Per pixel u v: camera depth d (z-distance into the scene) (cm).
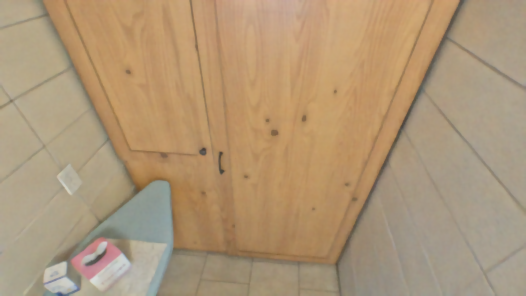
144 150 124.4
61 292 85.9
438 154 79.4
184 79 96.5
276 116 105.5
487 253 58.5
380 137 107.5
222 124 109.3
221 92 99.0
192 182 139.7
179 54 90.2
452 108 74.6
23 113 80.2
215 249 189.2
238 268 183.1
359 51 85.6
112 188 127.1
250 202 145.8
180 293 169.2
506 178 55.2
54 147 92.3
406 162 98.7
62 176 96.0
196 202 151.8
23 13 77.6
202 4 79.0
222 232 172.3
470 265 63.2
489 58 62.5
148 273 95.0
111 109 108.5
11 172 78.2
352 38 83.0
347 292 157.7
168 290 170.4
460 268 66.4
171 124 112.4
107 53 92.8
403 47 83.7
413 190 92.1
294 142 113.9
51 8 83.2
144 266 96.9
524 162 51.5
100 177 117.7
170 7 80.3
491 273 56.9
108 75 98.7
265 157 121.4
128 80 99.5
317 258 182.5
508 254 53.4
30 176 84.2
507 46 57.6
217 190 142.7
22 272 84.2
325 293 172.1
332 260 182.6
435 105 83.5
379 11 77.3
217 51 88.4
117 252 88.5
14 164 78.7
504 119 56.9
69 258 98.6
